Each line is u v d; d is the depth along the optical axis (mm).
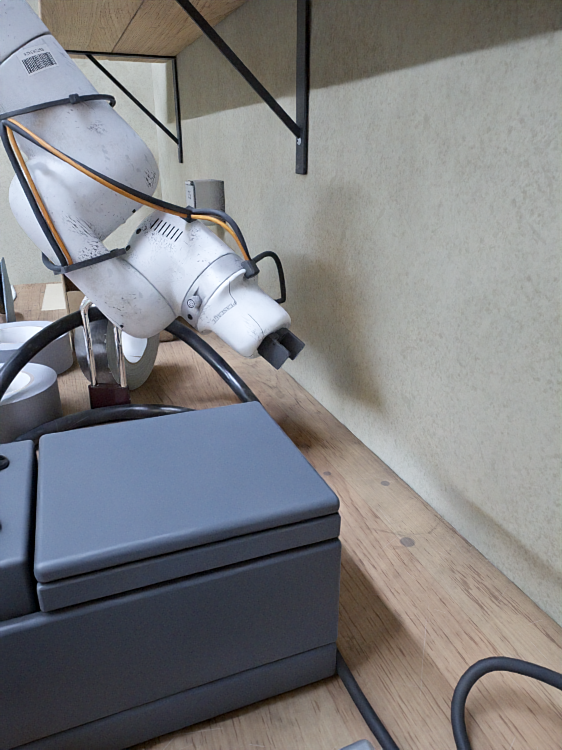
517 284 360
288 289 736
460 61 382
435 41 403
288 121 613
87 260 455
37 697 252
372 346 546
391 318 507
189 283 485
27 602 243
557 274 330
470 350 411
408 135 447
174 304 501
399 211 472
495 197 368
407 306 480
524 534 385
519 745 290
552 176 324
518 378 370
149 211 1524
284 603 286
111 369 656
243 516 263
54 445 328
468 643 348
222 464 307
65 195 439
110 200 459
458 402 432
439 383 452
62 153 413
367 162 510
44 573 233
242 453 318
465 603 378
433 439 471
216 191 949
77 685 258
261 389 717
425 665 333
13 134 423
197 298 483
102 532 253
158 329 510
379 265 514
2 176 1377
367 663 335
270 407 667
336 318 613
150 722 282
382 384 538
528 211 344
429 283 446
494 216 371
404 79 442
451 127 398
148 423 353
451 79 392
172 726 288
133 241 497
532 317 352
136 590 255
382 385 538
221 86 889
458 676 327
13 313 925
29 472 300
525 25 329
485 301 389
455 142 397
